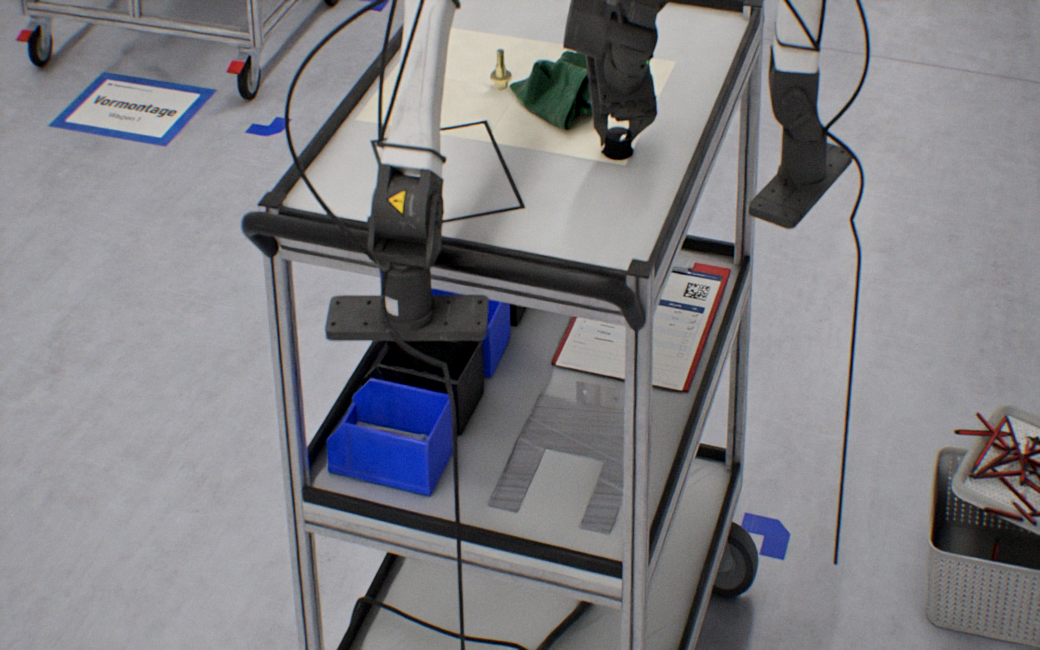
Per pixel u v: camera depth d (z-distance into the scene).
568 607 2.737
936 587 2.948
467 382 2.485
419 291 1.965
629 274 2.041
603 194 2.232
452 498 2.374
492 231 2.166
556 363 2.611
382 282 1.946
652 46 2.145
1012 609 3.006
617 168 2.285
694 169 2.241
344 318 2.000
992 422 3.155
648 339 2.074
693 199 2.255
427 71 1.949
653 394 2.552
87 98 4.678
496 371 2.608
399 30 2.594
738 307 2.743
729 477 2.982
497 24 2.648
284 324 2.257
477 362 2.517
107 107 4.631
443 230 2.171
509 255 2.090
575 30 2.135
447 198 2.234
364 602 2.728
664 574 2.791
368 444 2.378
